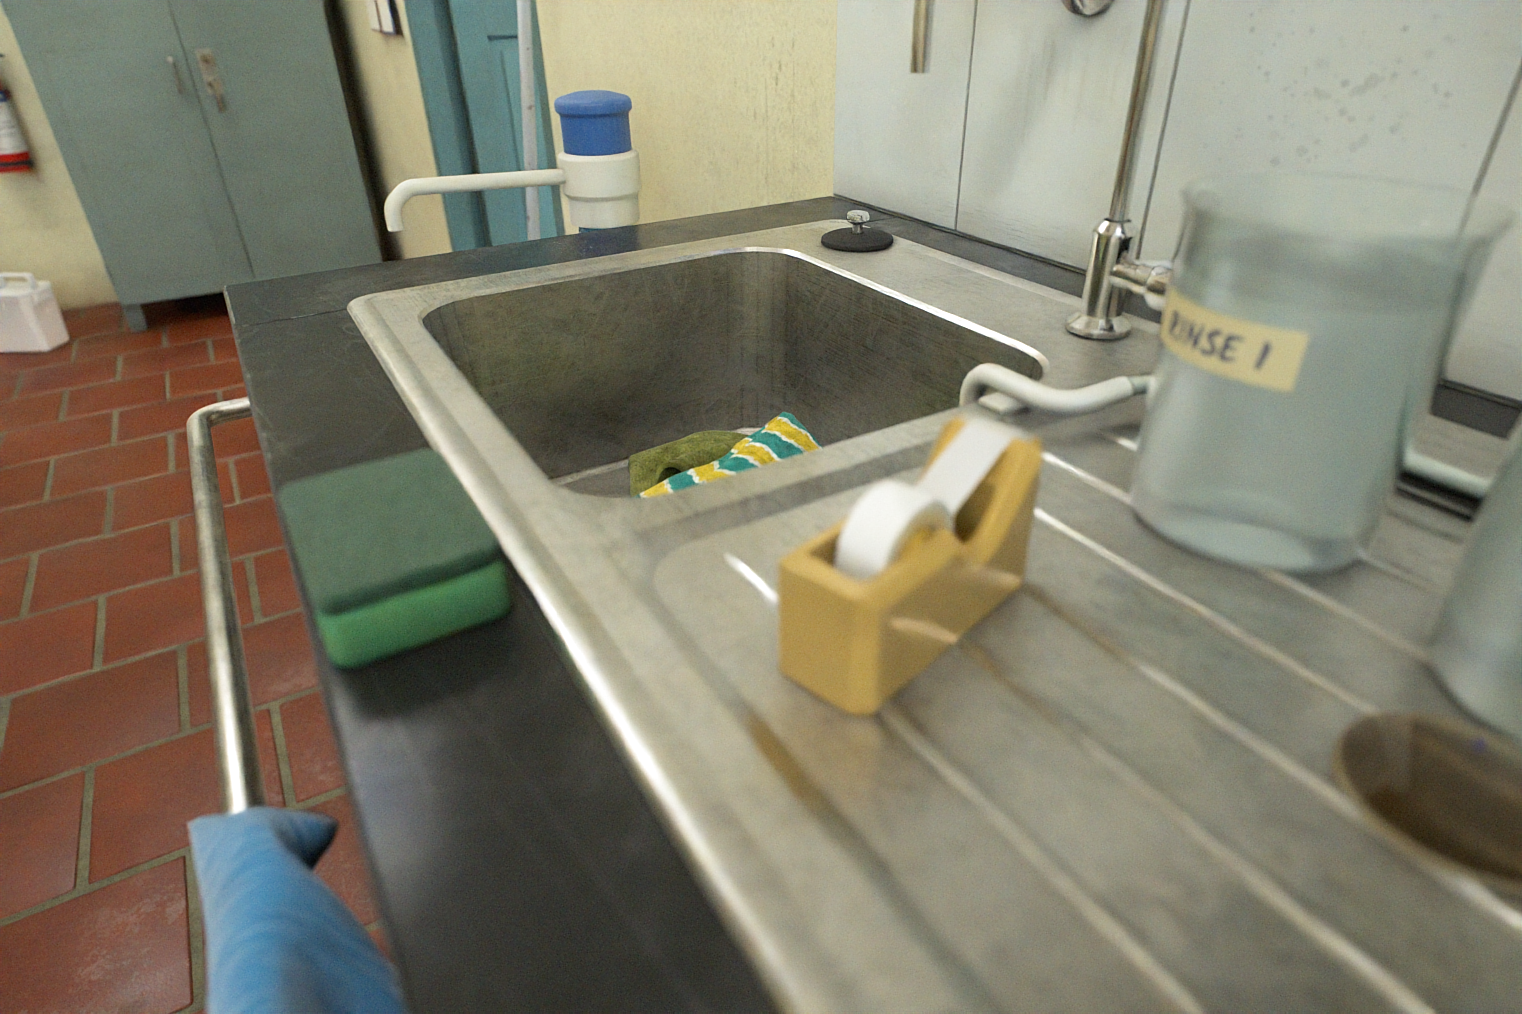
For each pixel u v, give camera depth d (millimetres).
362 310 642
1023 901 236
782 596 295
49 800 1358
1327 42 517
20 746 1455
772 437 626
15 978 1115
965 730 289
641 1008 209
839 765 277
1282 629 331
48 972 1121
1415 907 233
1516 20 443
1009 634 331
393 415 495
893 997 208
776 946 217
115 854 1271
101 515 2086
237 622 472
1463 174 479
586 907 232
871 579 279
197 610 1764
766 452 614
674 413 812
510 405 729
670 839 250
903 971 213
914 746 283
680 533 388
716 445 669
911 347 663
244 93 3020
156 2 2806
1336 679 308
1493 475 416
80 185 2903
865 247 762
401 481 364
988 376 496
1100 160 670
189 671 1608
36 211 3240
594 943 223
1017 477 325
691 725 284
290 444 466
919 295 659
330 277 728
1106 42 639
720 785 263
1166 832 254
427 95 2494
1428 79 481
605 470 792
